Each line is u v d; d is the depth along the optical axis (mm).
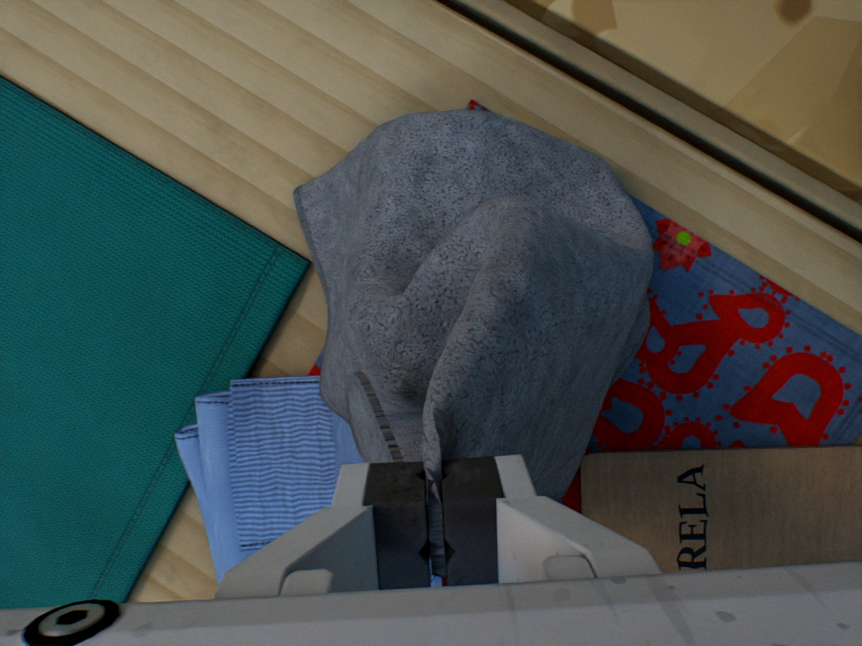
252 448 282
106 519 306
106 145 290
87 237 294
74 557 310
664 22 245
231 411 280
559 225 183
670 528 276
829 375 266
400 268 218
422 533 97
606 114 267
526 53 269
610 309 200
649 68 249
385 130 241
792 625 55
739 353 269
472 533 97
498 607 59
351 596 63
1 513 313
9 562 315
